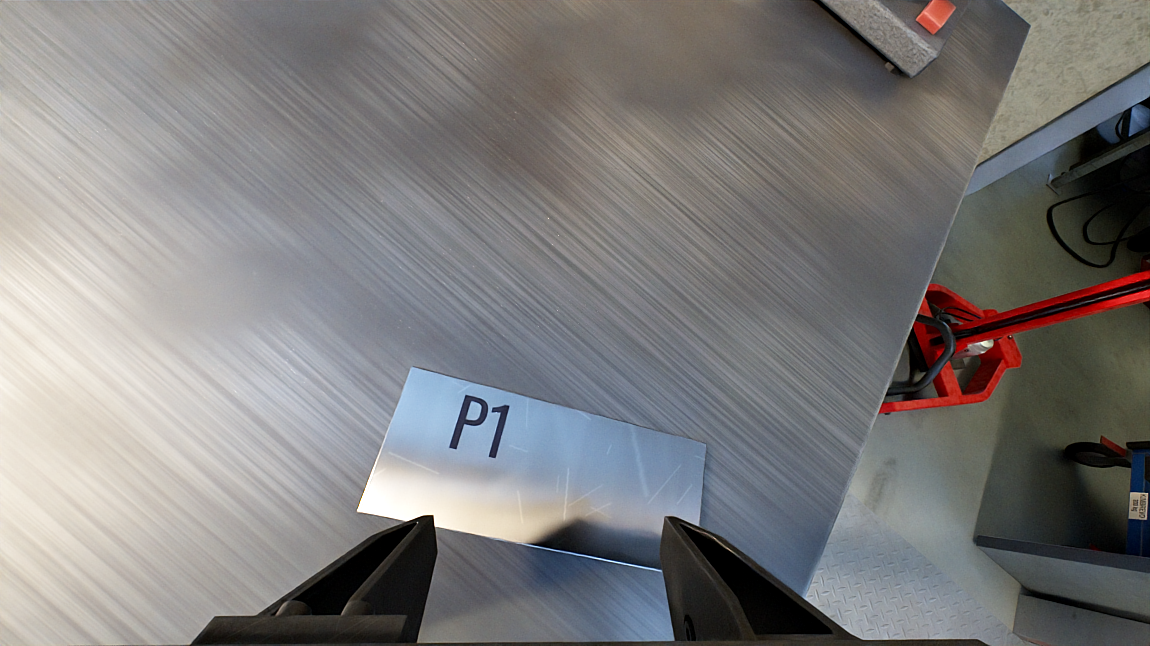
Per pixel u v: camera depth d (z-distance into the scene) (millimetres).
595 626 127
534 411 141
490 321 148
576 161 181
